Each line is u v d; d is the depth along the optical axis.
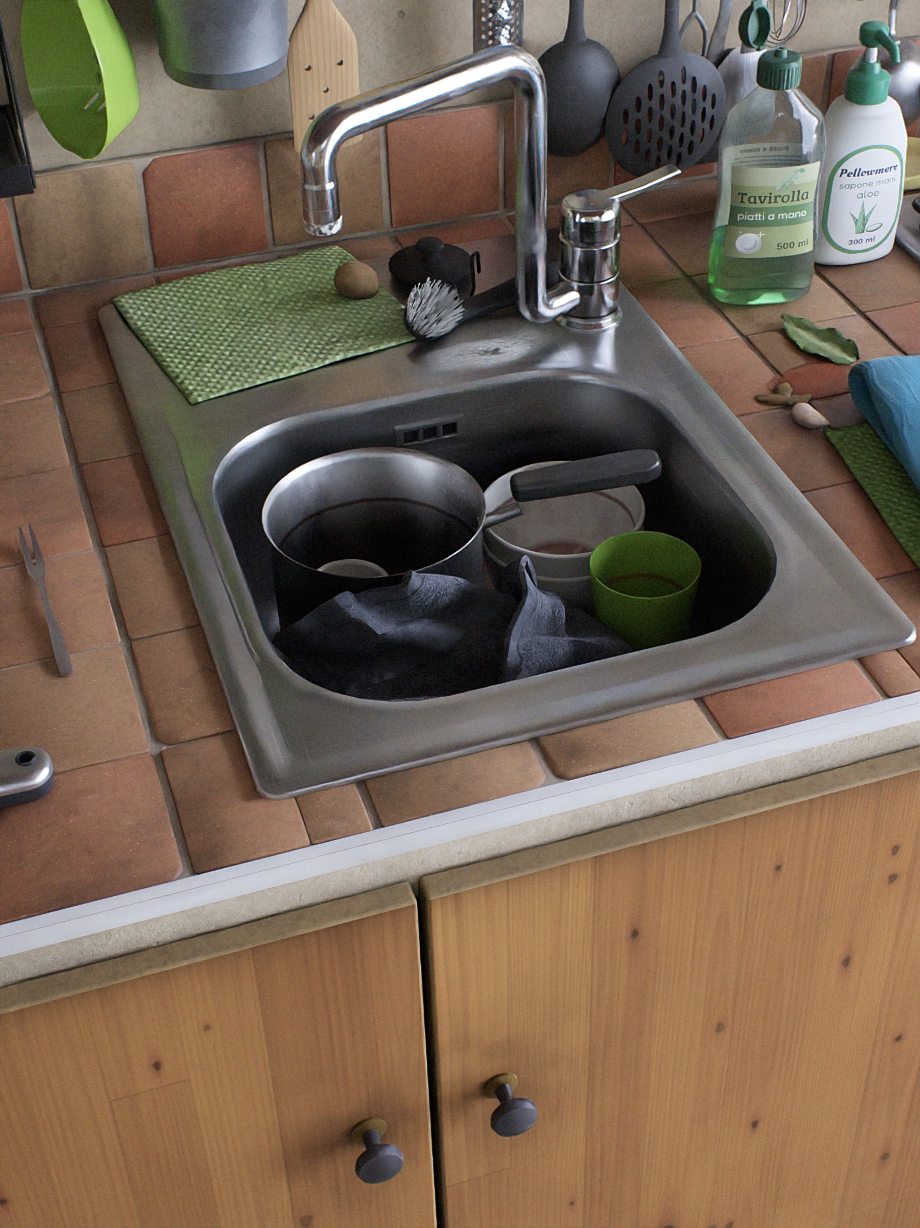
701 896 1.005
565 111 1.416
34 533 1.140
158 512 1.156
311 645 1.136
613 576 1.204
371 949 0.938
